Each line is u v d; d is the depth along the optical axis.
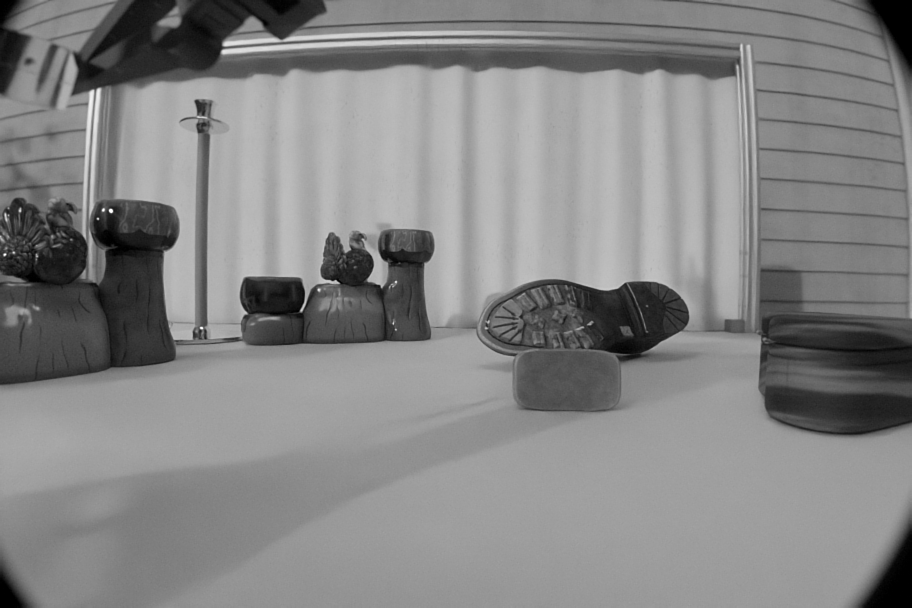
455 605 0.120
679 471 0.211
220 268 0.955
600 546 0.149
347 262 0.667
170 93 0.949
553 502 0.183
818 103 1.540
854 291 1.554
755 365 0.501
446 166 0.928
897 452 0.210
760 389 0.343
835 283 1.560
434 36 0.877
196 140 0.948
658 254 0.913
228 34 0.172
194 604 0.114
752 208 0.865
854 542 0.135
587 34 0.861
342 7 1.628
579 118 0.922
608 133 0.914
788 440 0.247
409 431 0.272
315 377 0.424
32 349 0.357
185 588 0.120
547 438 0.262
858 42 1.513
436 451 0.240
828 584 0.115
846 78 1.528
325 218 0.945
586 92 0.918
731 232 0.910
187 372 0.432
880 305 1.552
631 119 0.910
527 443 0.254
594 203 0.928
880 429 0.252
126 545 0.138
